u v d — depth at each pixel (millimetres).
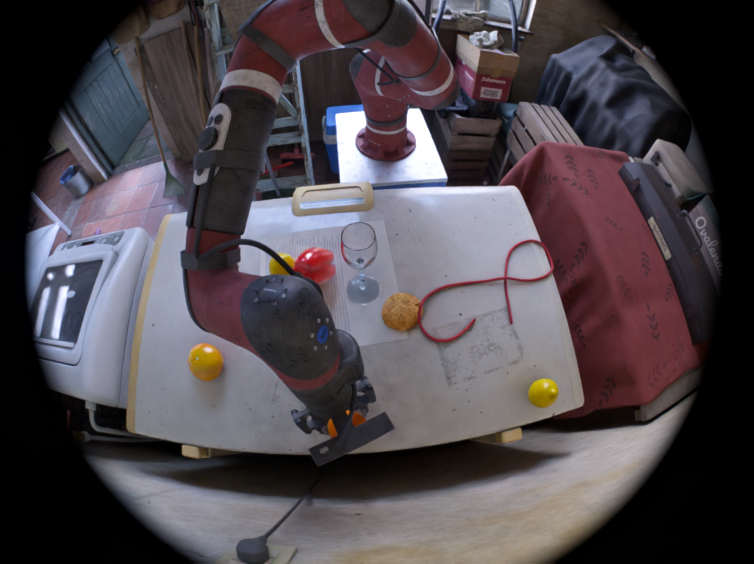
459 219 769
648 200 711
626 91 955
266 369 586
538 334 618
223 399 549
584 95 1198
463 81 1637
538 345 606
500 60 1342
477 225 761
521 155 1474
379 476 761
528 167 957
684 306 571
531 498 338
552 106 1507
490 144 1787
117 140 2212
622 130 997
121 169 2252
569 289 816
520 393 557
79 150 1783
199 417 525
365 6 271
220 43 1202
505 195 815
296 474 821
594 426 724
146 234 798
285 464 1034
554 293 664
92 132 1823
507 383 569
